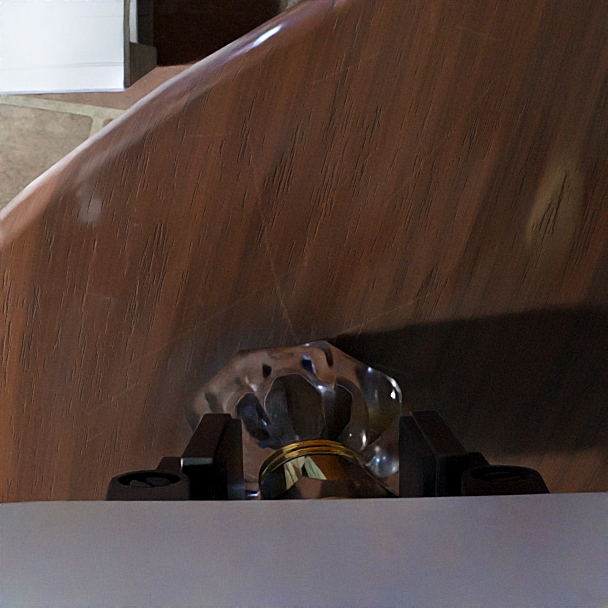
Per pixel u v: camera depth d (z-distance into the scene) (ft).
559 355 0.752
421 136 0.662
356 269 0.696
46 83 1.117
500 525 0.295
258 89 0.632
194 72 0.634
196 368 0.709
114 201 0.648
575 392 0.769
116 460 0.731
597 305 0.739
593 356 0.757
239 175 0.654
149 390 0.710
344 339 0.717
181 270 0.676
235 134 0.642
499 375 0.751
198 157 0.645
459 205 0.687
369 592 0.226
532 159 0.681
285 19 0.626
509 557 0.256
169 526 0.300
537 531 0.285
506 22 0.636
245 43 0.628
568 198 0.698
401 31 0.629
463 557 0.256
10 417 0.702
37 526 0.302
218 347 0.705
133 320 0.686
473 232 0.698
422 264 0.702
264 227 0.672
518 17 0.636
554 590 0.225
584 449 0.795
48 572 0.247
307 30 0.621
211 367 0.710
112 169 0.639
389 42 0.631
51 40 1.096
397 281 0.704
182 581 0.237
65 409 0.707
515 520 0.302
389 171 0.669
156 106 0.632
